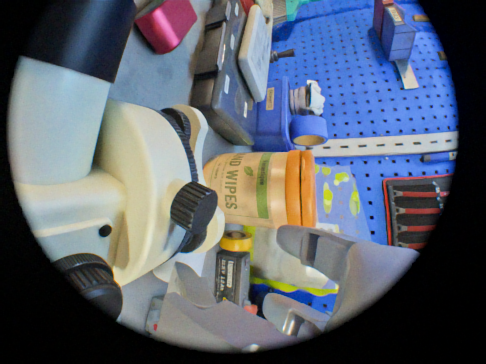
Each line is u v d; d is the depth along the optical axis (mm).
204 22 367
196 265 201
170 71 270
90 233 69
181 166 101
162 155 92
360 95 623
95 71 70
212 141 365
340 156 563
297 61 792
